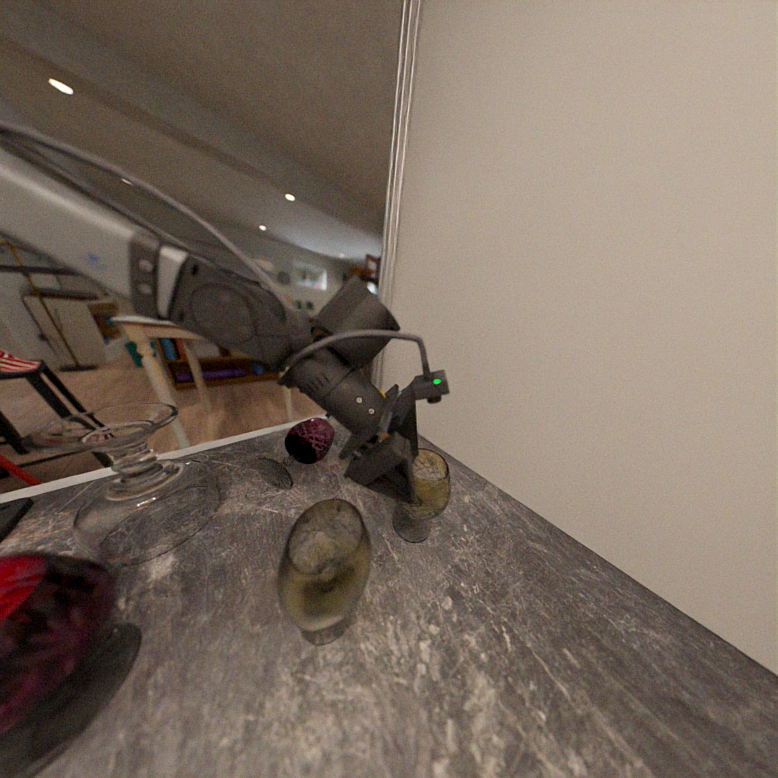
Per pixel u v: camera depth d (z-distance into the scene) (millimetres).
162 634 172
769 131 156
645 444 234
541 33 236
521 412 329
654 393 222
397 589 221
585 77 218
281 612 193
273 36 1049
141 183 136
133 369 2468
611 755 147
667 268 201
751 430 183
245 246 4265
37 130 2006
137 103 1322
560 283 264
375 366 588
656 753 150
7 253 2020
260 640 176
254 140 1721
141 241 119
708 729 163
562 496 307
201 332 143
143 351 987
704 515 211
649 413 227
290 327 157
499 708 159
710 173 176
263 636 178
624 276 222
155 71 1300
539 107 248
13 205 103
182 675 155
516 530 306
